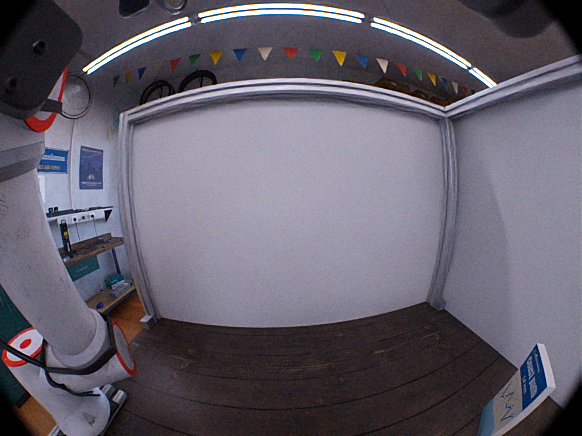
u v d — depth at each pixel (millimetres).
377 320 500
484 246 324
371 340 417
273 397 267
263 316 509
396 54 1598
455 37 848
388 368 305
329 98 413
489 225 308
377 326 471
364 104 420
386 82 1927
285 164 441
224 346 420
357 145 439
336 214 466
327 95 400
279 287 493
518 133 171
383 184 458
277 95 398
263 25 1317
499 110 206
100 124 1413
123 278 1782
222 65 2010
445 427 100
